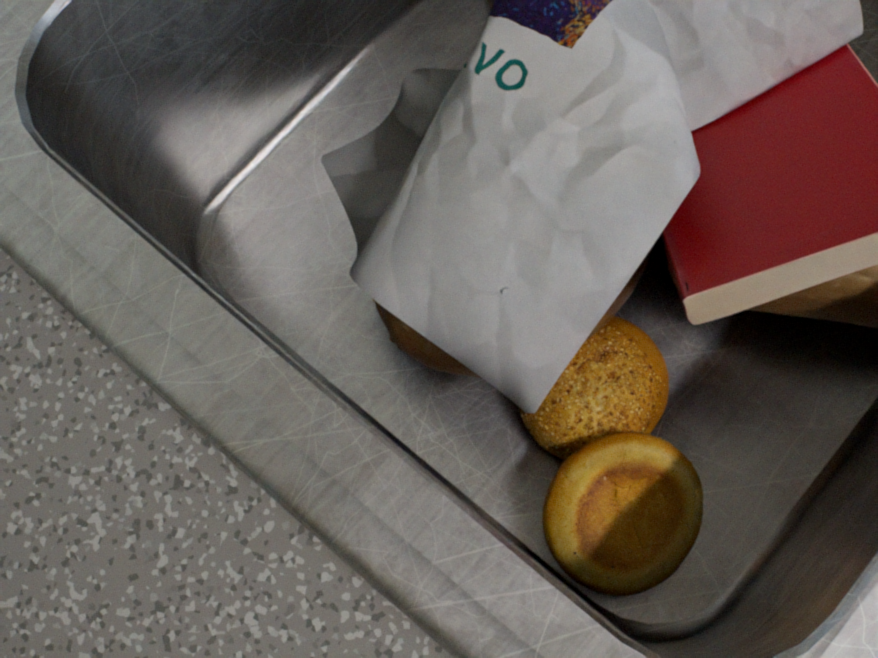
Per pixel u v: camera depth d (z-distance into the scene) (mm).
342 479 336
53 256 356
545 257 417
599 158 416
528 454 514
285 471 335
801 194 424
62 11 390
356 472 336
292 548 333
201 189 538
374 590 329
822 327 528
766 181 438
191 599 329
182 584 330
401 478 335
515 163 428
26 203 364
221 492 338
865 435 507
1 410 346
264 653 324
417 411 520
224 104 510
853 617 321
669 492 469
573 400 484
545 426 491
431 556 329
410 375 525
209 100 499
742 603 474
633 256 415
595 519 467
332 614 327
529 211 421
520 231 420
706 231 431
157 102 470
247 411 342
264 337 351
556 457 513
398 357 527
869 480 422
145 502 337
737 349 525
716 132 473
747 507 505
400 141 549
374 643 325
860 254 400
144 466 340
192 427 344
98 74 427
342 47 557
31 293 357
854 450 505
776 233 414
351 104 565
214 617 327
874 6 577
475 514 335
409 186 450
